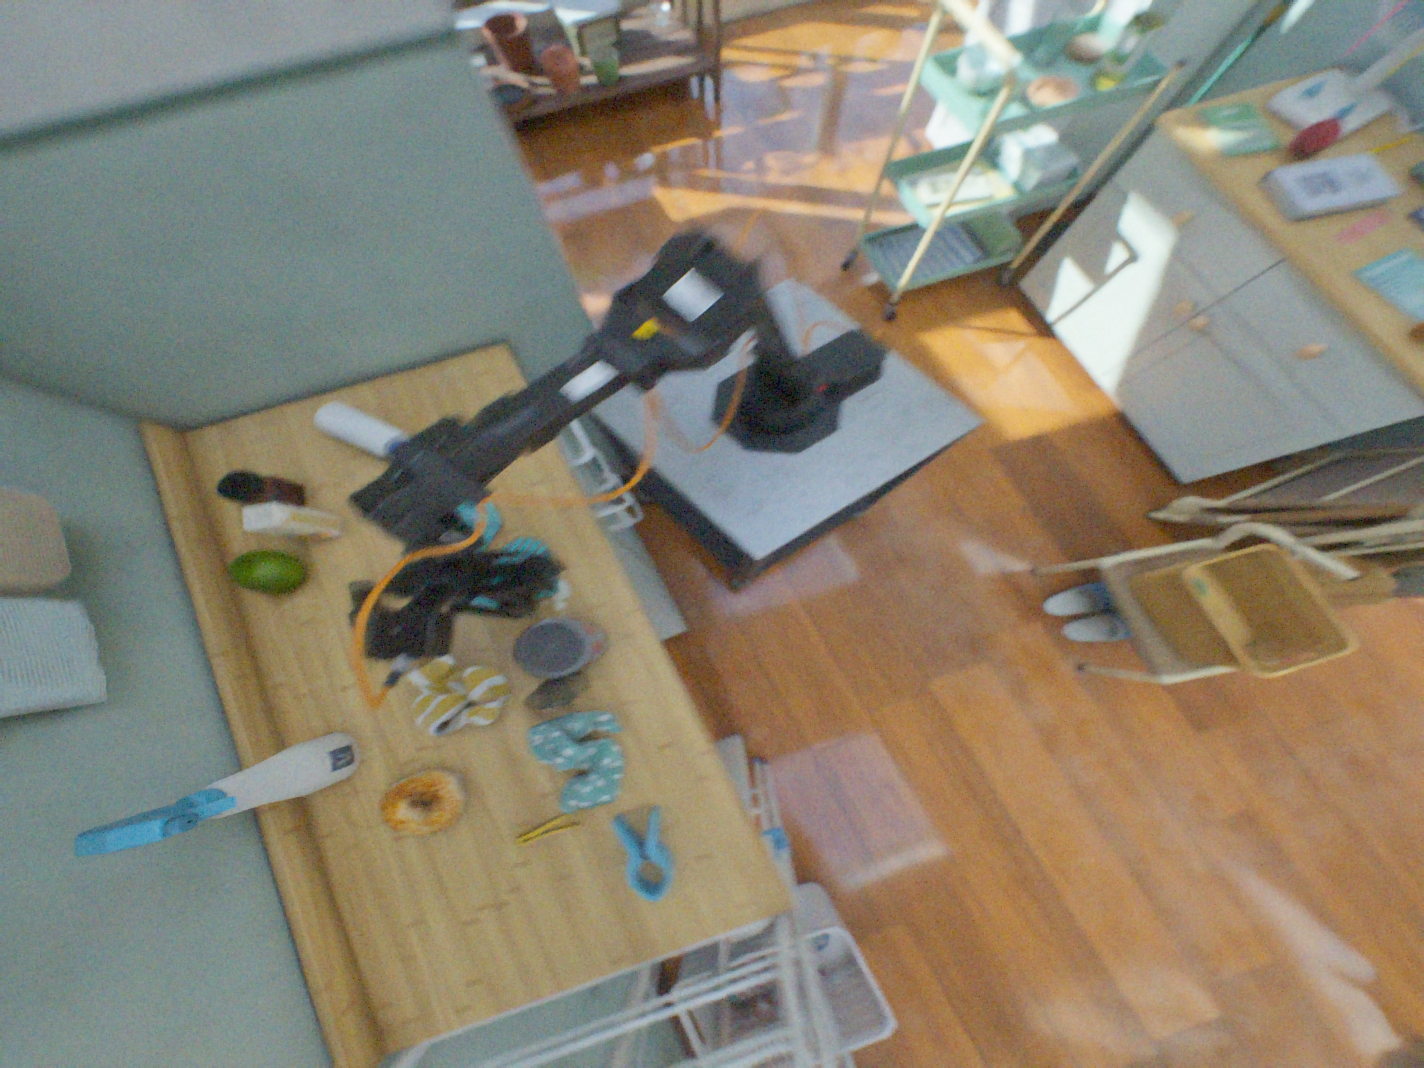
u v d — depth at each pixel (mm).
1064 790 1330
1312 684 1385
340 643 637
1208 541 1198
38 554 442
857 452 774
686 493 762
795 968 1124
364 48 374
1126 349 1411
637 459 1385
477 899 569
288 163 432
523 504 678
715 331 376
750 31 1981
